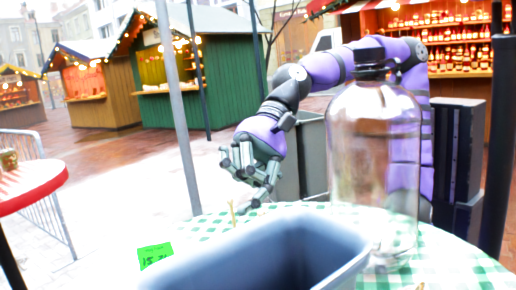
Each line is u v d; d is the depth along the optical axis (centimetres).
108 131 866.9
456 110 71.3
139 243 60.8
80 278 50.8
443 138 75.9
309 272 37.6
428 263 44.8
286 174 252.1
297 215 37.8
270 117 52.7
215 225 64.9
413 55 67.7
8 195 97.5
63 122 1259.0
